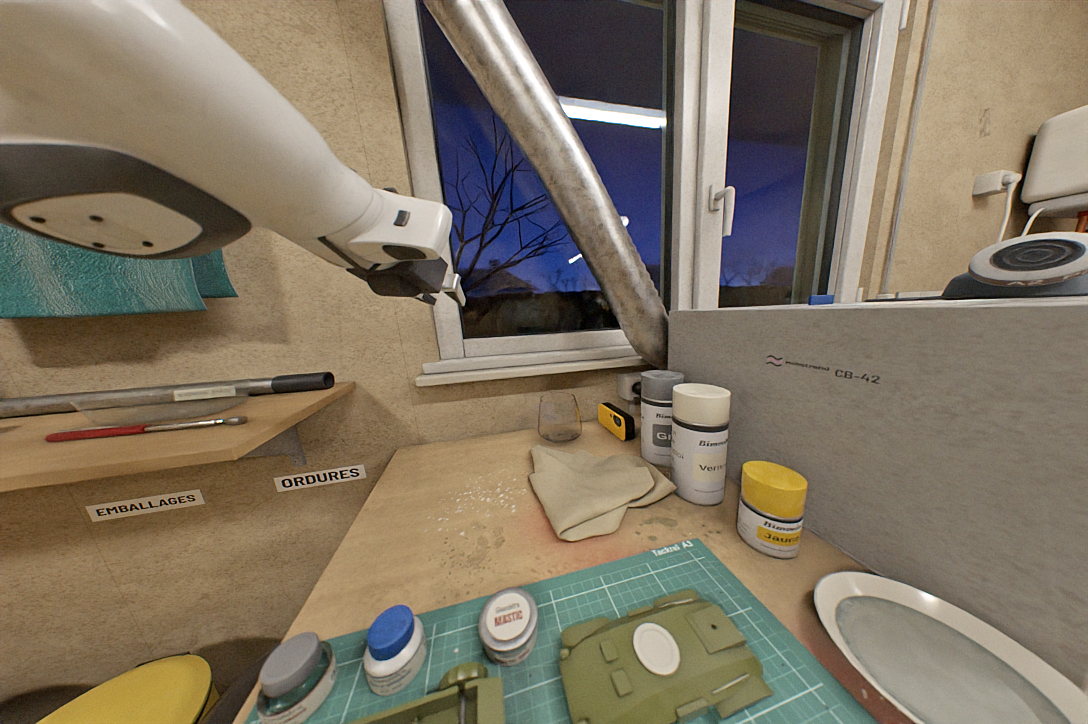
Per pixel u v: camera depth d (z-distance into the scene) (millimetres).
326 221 195
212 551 514
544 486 391
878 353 238
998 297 330
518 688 189
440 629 226
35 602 464
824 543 293
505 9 365
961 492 204
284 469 518
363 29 428
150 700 405
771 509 270
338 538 566
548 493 375
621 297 493
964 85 743
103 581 482
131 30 105
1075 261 278
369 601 253
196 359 455
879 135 710
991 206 862
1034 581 180
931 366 210
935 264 849
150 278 360
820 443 288
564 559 287
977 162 810
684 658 183
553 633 220
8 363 403
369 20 428
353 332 503
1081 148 755
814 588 248
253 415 346
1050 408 168
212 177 149
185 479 483
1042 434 171
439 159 531
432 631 225
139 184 138
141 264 356
